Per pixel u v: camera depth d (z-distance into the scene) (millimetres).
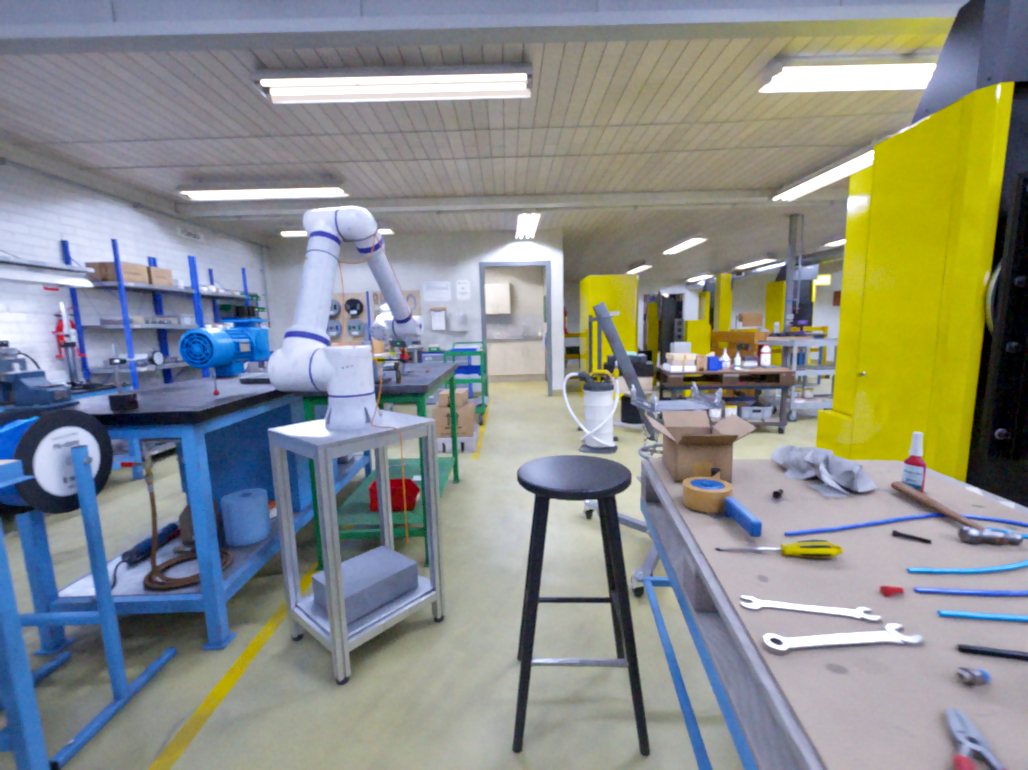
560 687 1470
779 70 2540
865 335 2291
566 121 3334
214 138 3436
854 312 2483
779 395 5463
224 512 2080
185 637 1762
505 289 9500
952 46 1781
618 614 1367
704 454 1221
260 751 1274
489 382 9562
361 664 1595
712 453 1217
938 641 614
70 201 3898
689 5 2243
